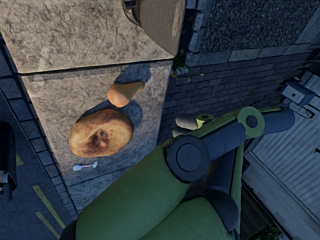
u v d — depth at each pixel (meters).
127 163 0.862
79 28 0.401
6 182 1.278
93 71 0.488
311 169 3.704
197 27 1.499
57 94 0.482
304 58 2.835
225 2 1.593
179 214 0.069
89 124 0.542
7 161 1.221
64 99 0.501
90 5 0.382
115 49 0.468
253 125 0.093
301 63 2.874
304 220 3.767
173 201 0.071
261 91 2.957
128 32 0.453
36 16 0.357
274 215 4.365
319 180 3.616
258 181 4.577
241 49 2.091
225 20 1.723
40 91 0.458
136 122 0.692
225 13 1.670
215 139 0.087
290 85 2.961
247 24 1.874
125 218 0.064
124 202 0.067
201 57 1.902
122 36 0.454
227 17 1.709
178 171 0.077
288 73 2.943
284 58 2.593
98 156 0.733
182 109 2.365
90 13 0.391
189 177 0.078
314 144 3.560
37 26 0.368
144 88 0.598
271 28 2.068
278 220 4.296
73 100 0.515
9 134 1.402
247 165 4.778
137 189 0.069
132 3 0.380
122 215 0.064
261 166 4.651
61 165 0.675
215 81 2.270
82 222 0.067
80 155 0.631
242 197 4.786
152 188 0.069
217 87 2.371
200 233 0.066
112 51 0.469
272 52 2.376
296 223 3.918
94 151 0.644
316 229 3.663
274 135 4.258
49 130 0.546
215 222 0.069
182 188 0.075
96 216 0.066
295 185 4.070
